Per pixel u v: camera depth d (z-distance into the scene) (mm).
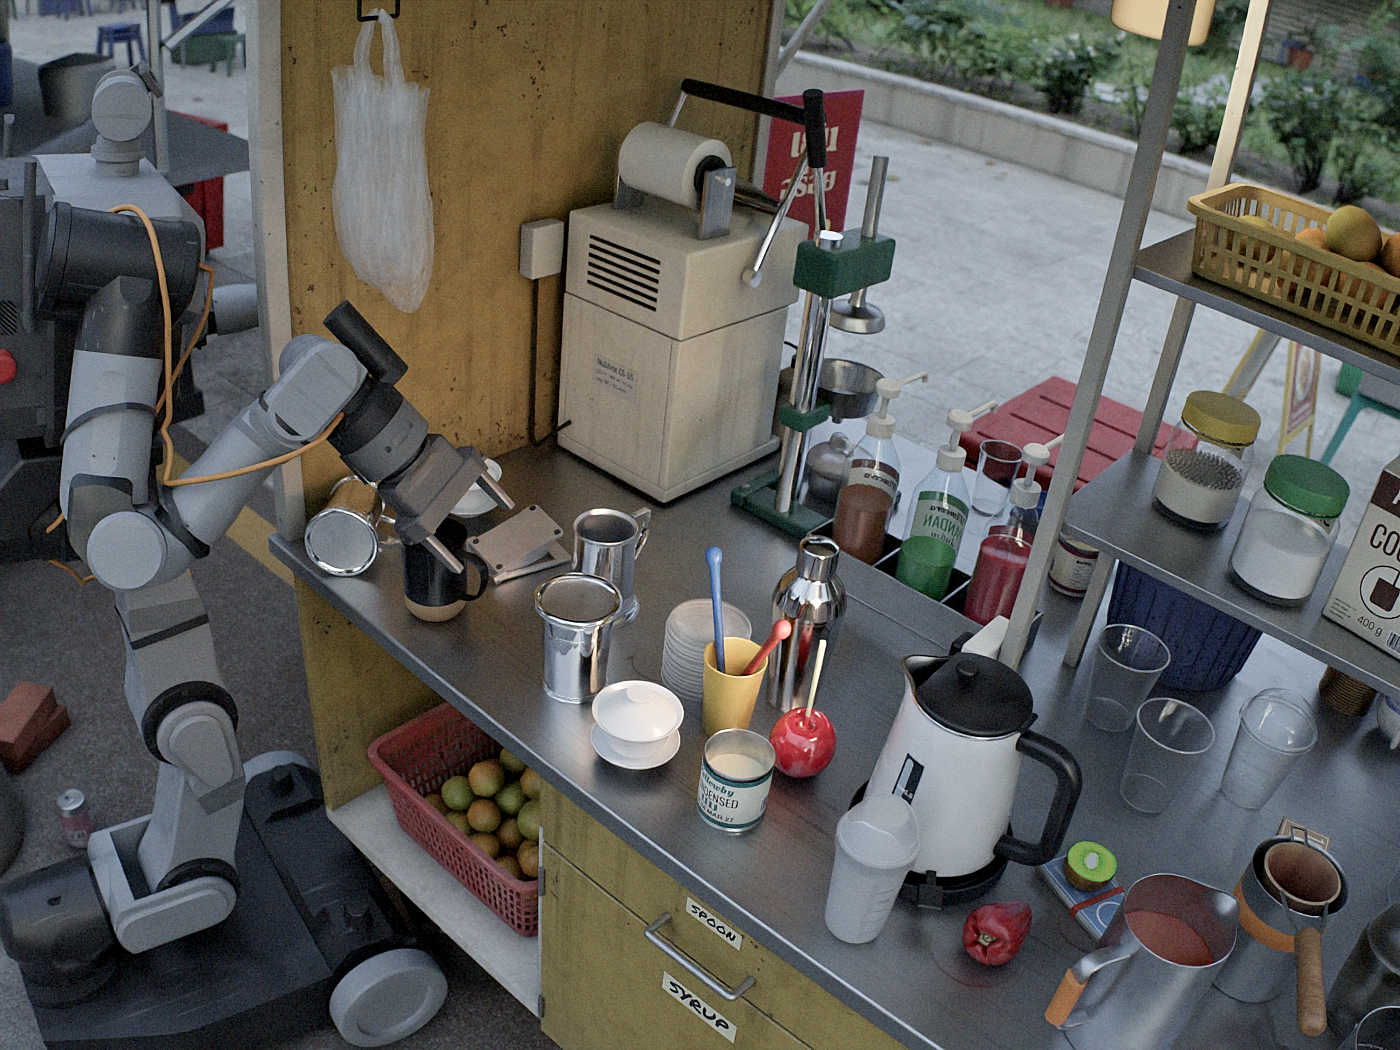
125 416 997
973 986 1026
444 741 1869
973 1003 1009
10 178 1068
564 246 1713
